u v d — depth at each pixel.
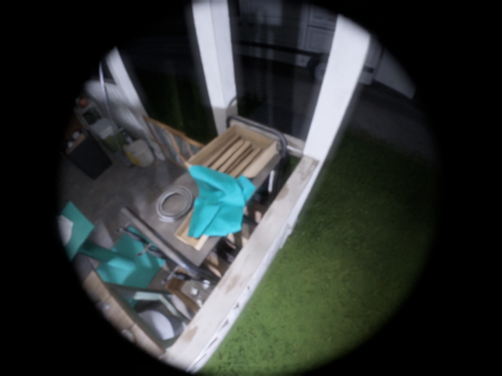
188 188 0.656
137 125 1.827
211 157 0.733
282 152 0.720
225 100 0.782
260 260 0.500
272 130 0.669
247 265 0.493
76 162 1.570
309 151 0.712
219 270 0.919
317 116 0.579
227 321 0.987
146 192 1.741
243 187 0.608
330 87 0.484
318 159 0.715
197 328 0.402
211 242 0.535
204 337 0.390
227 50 0.639
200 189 0.646
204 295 1.163
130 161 1.984
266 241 0.531
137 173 1.897
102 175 1.905
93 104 1.921
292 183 0.654
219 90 0.742
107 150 2.165
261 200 1.104
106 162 1.902
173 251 0.418
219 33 0.564
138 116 1.510
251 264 0.494
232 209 0.573
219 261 0.953
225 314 0.422
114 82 1.369
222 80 0.703
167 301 1.012
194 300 1.144
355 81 0.432
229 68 0.701
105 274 1.257
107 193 1.750
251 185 0.632
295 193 0.628
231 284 0.465
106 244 1.423
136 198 1.702
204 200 0.576
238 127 0.757
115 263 1.116
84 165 1.665
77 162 1.579
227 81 0.731
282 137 0.665
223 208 0.564
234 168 0.691
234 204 0.581
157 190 1.751
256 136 0.726
